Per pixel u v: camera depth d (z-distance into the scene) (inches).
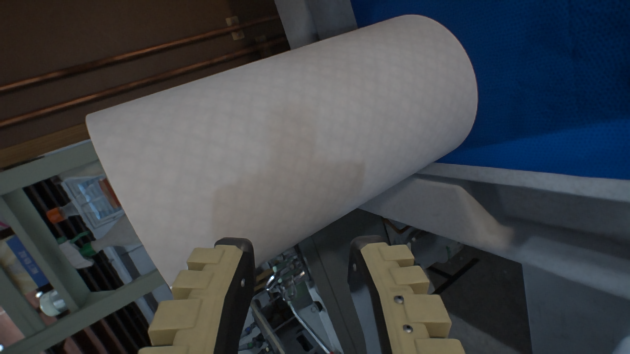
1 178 26.65
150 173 5.55
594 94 6.83
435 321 3.29
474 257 64.74
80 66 28.21
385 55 7.99
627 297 8.30
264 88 6.84
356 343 48.42
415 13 9.64
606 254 9.10
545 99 7.68
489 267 62.46
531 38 7.37
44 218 130.76
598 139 7.12
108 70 29.99
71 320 30.12
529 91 7.90
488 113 9.06
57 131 28.74
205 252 4.16
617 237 9.35
